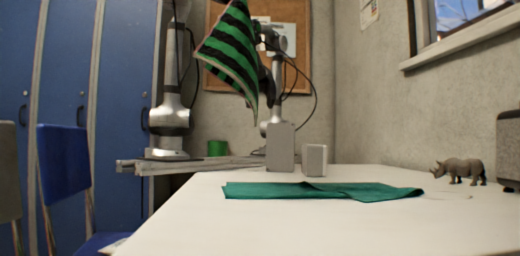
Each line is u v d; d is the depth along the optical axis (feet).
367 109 5.022
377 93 4.667
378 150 4.585
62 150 3.076
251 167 3.748
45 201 2.652
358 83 5.416
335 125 6.615
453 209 1.438
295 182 2.432
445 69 3.051
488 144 2.434
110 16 5.012
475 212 1.349
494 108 2.374
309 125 6.632
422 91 3.479
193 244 0.959
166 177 5.958
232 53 1.759
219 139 6.502
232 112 6.545
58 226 4.787
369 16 4.928
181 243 0.963
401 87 3.960
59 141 3.022
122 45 5.002
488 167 2.419
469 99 2.690
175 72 3.030
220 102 6.540
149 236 1.013
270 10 6.650
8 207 2.058
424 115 3.432
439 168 2.421
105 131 4.918
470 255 0.827
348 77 5.906
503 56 2.265
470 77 2.675
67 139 3.242
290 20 6.666
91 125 4.909
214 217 1.315
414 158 3.611
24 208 4.760
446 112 3.034
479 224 1.140
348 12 5.904
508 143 1.766
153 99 4.993
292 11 6.679
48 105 4.875
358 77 5.418
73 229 4.802
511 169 1.723
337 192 1.811
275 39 4.532
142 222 4.885
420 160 3.482
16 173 2.189
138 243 0.936
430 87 3.321
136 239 0.973
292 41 6.613
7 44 4.871
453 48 2.783
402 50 3.931
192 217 1.300
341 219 1.309
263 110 6.587
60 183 2.932
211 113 6.517
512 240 0.912
